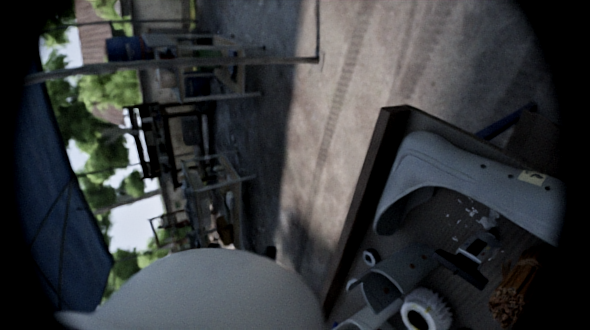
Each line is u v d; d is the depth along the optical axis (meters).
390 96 1.264
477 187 0.253
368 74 1.353
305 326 0.063
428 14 0.995
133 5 3.845
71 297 3.638
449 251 0.353
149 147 4.576
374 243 0.490
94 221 4.816
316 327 0.067
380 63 1.270
